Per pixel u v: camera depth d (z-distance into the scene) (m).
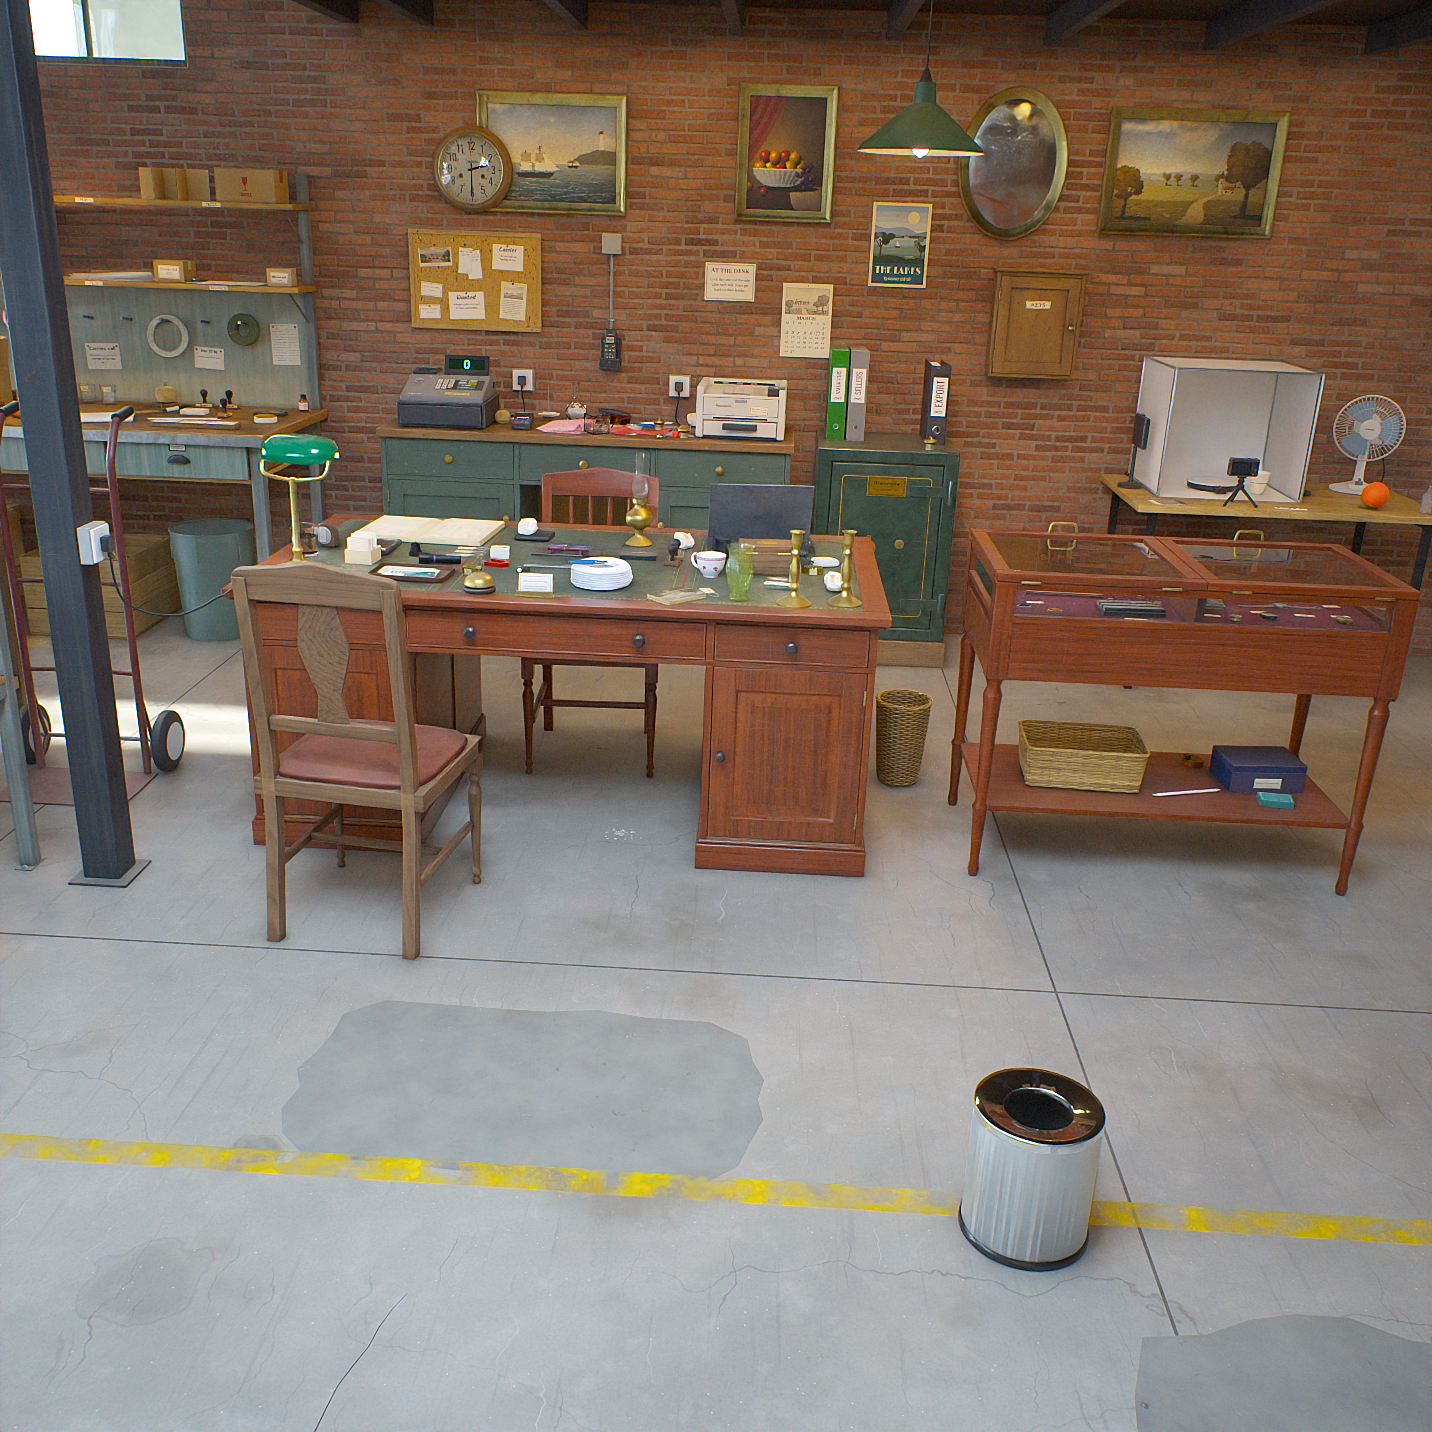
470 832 4.096
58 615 3.465
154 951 3.389
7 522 4.135
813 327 5.815
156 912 3.574
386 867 3.861
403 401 5.571
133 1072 2.919
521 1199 2.586
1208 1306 2.387
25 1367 2.178
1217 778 4.095
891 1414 2.148
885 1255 2.478
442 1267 2.413
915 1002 3.286
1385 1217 2.620
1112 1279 2.441
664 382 5.932
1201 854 4.124
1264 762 4.009
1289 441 5.584
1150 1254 2.504
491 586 3.736
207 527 5.891
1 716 3.636
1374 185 5.520
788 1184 2.650
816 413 5.948
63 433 3.307
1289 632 3.626
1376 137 5.461
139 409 5.820
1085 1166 2.403
